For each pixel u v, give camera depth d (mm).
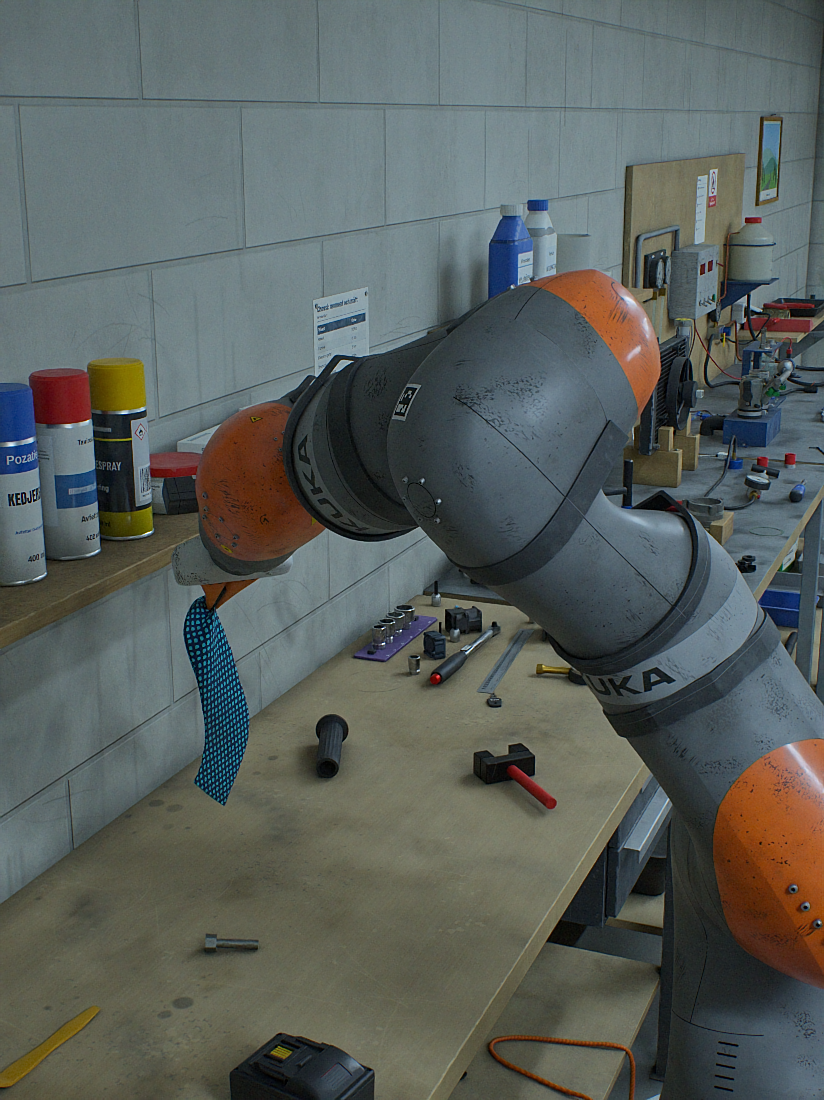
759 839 1035
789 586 5026
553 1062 2572
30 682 1758
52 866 1835
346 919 1710
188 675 2100
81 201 1753
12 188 1634
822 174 7089
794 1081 1137
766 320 5418
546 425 944
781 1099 1134
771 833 1032
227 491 1277
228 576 1509
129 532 1697
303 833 1917
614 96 3797
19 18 1616
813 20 6617
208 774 1672
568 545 966
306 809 1984
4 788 1733
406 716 2292
